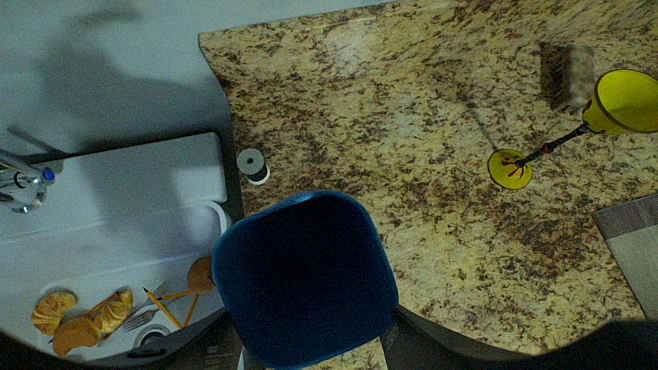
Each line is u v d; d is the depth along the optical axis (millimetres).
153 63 346
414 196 370
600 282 342
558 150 388
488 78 418
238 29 318
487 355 64
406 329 99
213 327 94
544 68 423
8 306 617
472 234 357
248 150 340
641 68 423
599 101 227
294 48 342
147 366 61
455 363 68
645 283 340
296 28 318
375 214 364
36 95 355
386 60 396
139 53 328
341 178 377
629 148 389
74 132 438
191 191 434
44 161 496
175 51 336
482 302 336
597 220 361
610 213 363
